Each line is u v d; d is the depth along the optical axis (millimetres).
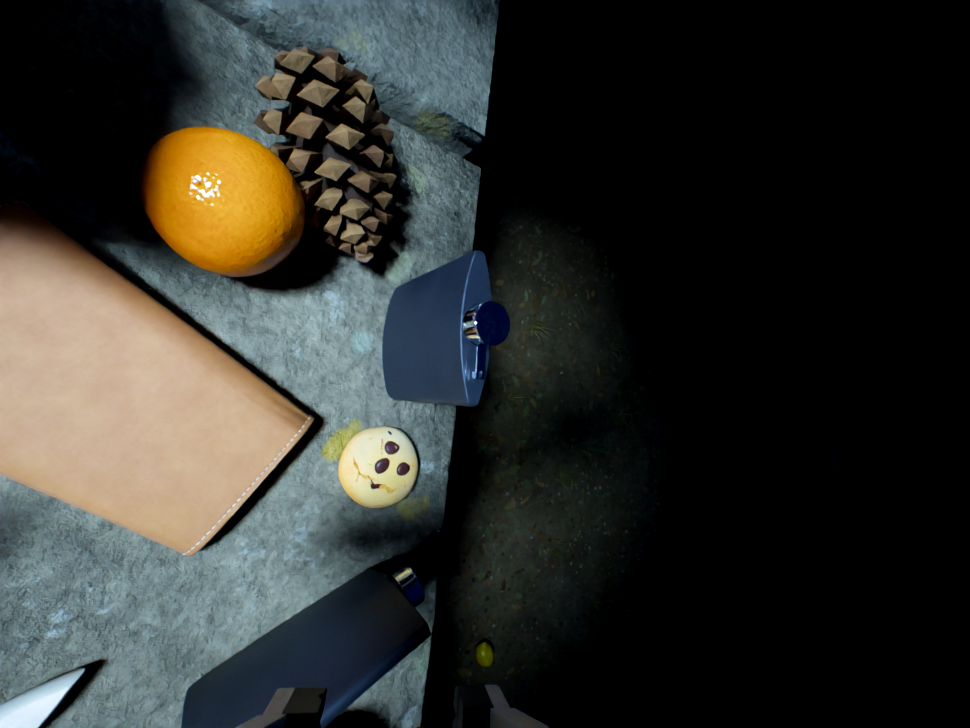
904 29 3340
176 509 213
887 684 2883
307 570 269
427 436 329
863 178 3342
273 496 259
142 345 206
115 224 220
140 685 218
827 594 3231
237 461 229
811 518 3136
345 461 279
